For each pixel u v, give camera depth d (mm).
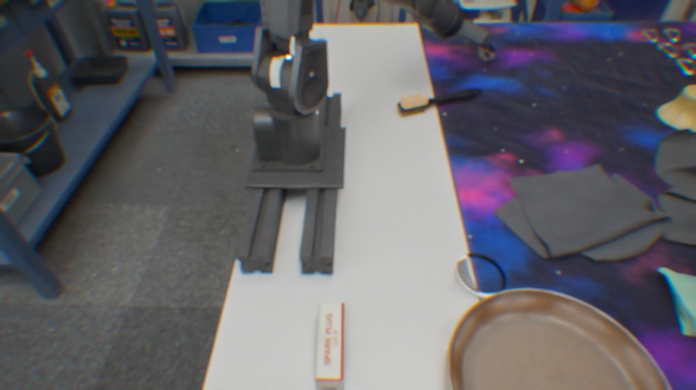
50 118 1639
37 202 1604
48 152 1662
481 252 566
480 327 481
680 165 676
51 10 1492
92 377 1335
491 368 450
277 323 499
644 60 922
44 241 1731
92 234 1752
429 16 703
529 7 2770
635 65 907
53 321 1475
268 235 541
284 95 535
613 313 499
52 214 1578
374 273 546
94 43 2803
